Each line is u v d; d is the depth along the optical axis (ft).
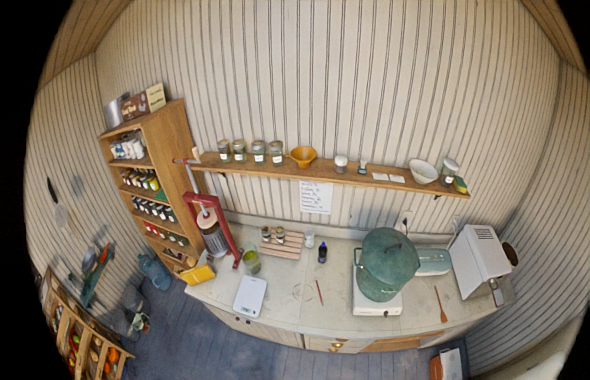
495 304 2.366
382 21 1.821
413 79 2.187
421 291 3.092
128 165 2.405
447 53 1.818
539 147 1.865
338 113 2.690
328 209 3.799
